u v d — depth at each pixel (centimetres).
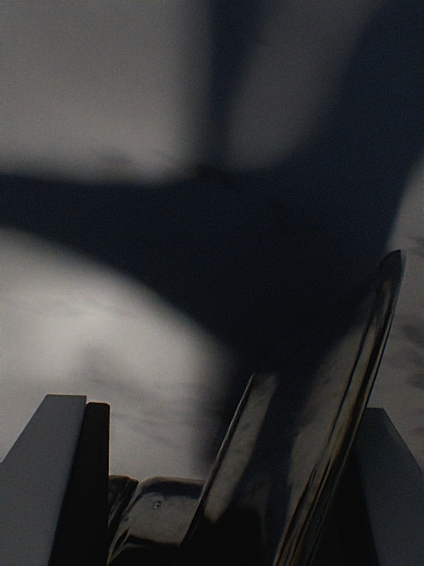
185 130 14.5
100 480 10.3
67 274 15.4
